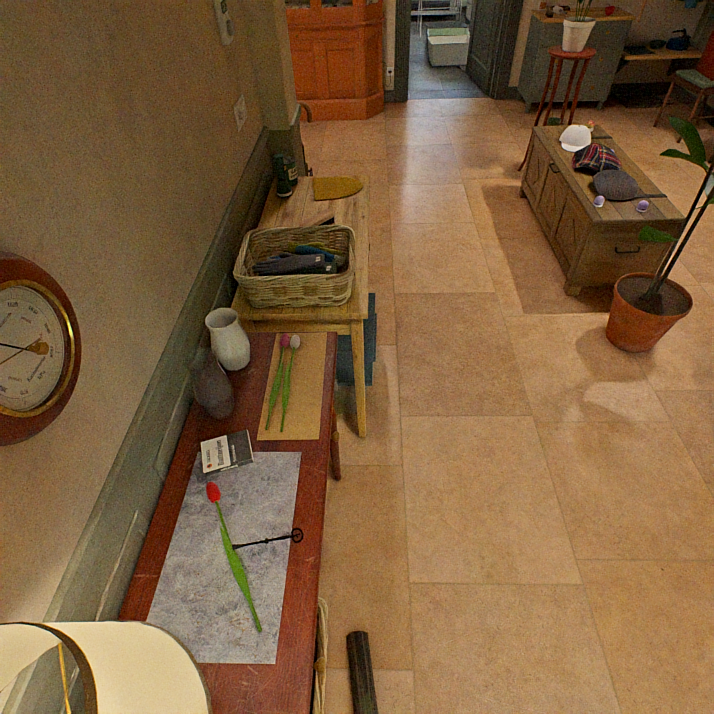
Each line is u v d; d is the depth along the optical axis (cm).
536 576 159.3
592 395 213.6
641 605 152.0
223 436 106.7
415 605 154.2
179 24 116.1
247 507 96.1
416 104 497.9
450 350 236.9
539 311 255.8
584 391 215.4
